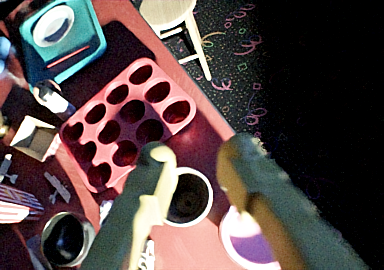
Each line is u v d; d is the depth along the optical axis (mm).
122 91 603
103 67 677
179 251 466
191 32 1115
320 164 1067
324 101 1133
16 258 600
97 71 681
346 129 1069
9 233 631
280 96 1213
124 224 89
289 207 80
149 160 114
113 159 529
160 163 114
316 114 1130
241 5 1445
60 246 531
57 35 785
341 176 1027
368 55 1121
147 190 100
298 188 1071
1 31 923
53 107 601
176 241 473
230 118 1274
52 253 505
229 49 1391
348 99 1099
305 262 65
